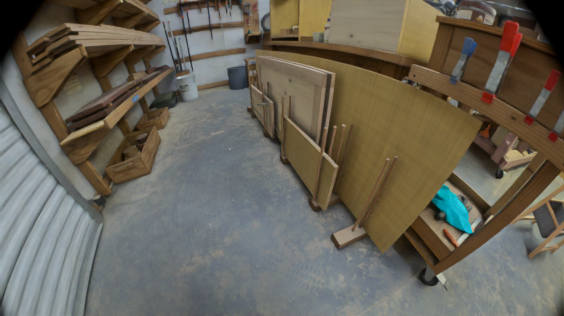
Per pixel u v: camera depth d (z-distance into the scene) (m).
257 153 1.266
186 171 1.140
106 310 0.496
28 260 0.296
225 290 0.624
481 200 0.612
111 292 0.555
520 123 0.168
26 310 0.218
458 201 0.598
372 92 0.529
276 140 1.394
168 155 1.295
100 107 0.629
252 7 2.107
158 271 0.657
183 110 2.057
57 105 0.563
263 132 1.448
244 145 1.349
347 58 0.695
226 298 0.603
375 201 0.632
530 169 0.346
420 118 0.399
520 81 0.166
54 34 0.290
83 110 0.604
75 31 0.357
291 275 0.672
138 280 0.616
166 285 0.617
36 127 0.430
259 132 1.497
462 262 0.633
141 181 1.079
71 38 0.344
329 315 0.557
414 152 0.449
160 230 0.807
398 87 0.430
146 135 1.304
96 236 0.732
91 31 0.460
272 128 1.274
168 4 1.642
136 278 0.621
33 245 0.336
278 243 0.775
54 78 0.404
